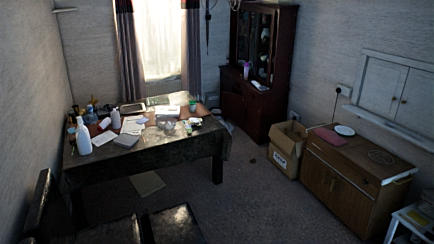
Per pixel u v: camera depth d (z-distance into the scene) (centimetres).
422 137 190.6
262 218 234.6
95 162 209.4
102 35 350.6
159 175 292.8
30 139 164.8
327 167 228.9
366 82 229.8
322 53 272.8
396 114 208.6
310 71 292.8
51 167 204.0
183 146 239.7
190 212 194.5
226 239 216.2
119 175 221.3
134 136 240.3
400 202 203.2
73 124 267.9
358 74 234.4
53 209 141.1
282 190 265.7
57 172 220.3
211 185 275.8
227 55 414.7
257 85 333.4
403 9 193.2
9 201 122.8
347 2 236.8
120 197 263.2
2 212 114.4
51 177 152.8
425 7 179.8
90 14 337.1
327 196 233.4
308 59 293.3
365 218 198.3
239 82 369.3
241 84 364.4
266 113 330.2
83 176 208.4
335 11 250.4
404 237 197.6
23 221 135.5
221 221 233.0
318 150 239.5
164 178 288.0
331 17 255.8
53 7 312.3
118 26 334.1
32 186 156.1
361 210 200.9
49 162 200.4
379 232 207.7
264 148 334.9
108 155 216.8
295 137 291.0
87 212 246.2
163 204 253.3
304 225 226.3
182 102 311.8
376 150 210.5
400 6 194.9
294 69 318.1
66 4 323.9
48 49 253.8
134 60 363.4
